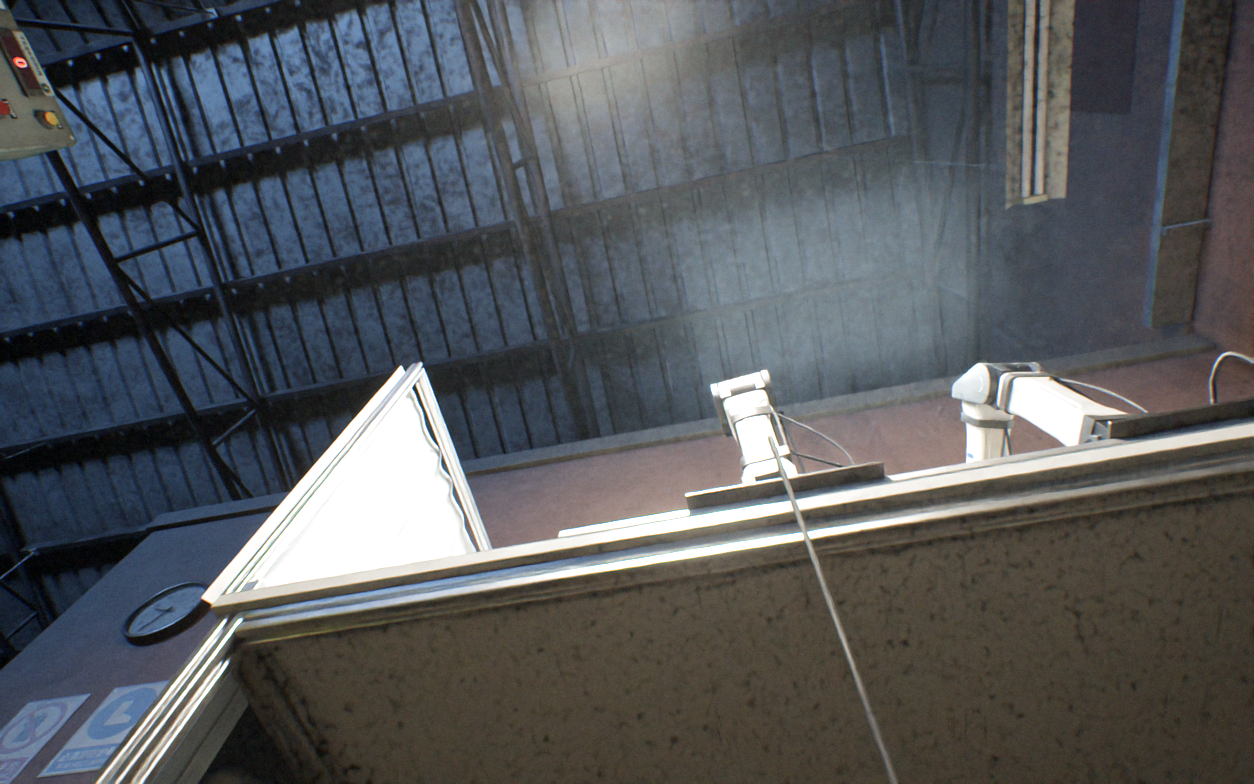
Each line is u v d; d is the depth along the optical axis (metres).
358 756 0.796
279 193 5.732
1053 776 0.765
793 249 5.492
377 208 5.692
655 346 5.761
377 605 0.662
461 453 6.124
